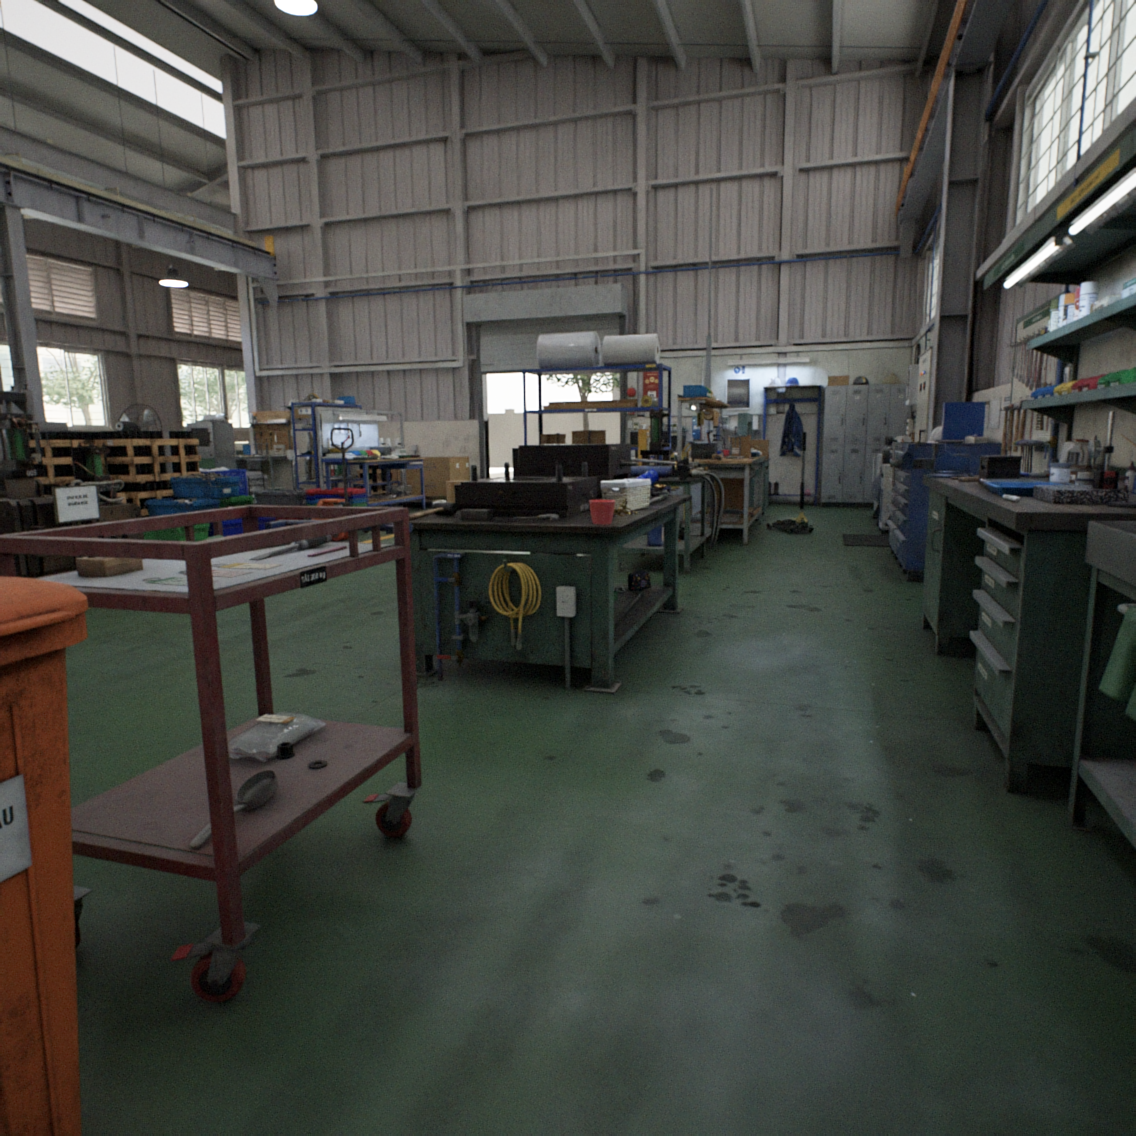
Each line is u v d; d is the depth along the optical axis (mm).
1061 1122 1220
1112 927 1699
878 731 2841
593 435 8343
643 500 3850
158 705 3227
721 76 11914
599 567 3250
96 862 2018
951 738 2766
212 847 1500
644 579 4698
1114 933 1679
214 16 13066
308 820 1651
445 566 3463
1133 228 2901
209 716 1379
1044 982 1532
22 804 938
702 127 12096
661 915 1763
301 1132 1220
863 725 2901
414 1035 1417
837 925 1719
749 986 1532
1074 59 4529
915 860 1977
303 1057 1369
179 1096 1291
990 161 6597
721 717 3003
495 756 2661
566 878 1916
